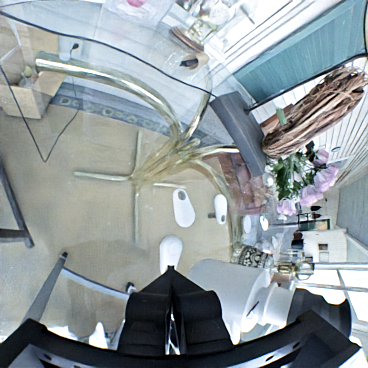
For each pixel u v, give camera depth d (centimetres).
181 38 31.4
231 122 28.1
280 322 6.4
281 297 7.8
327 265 132.7
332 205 466.4
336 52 28.1
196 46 34.4
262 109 103.0
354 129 81.7
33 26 6.7
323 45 28.9
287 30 31.5
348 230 248.5
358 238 168.2
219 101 26.3
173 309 7.4
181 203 16.6
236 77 70.0
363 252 123.3
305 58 41.0
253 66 58.6
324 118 13.1
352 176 249.4
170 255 14.1
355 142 103.4
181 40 32.0
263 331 64.5
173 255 14.4
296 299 6.5
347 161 162.5
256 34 41.2
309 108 15.4
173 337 7.5
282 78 61.9
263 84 71.3
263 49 47.5
